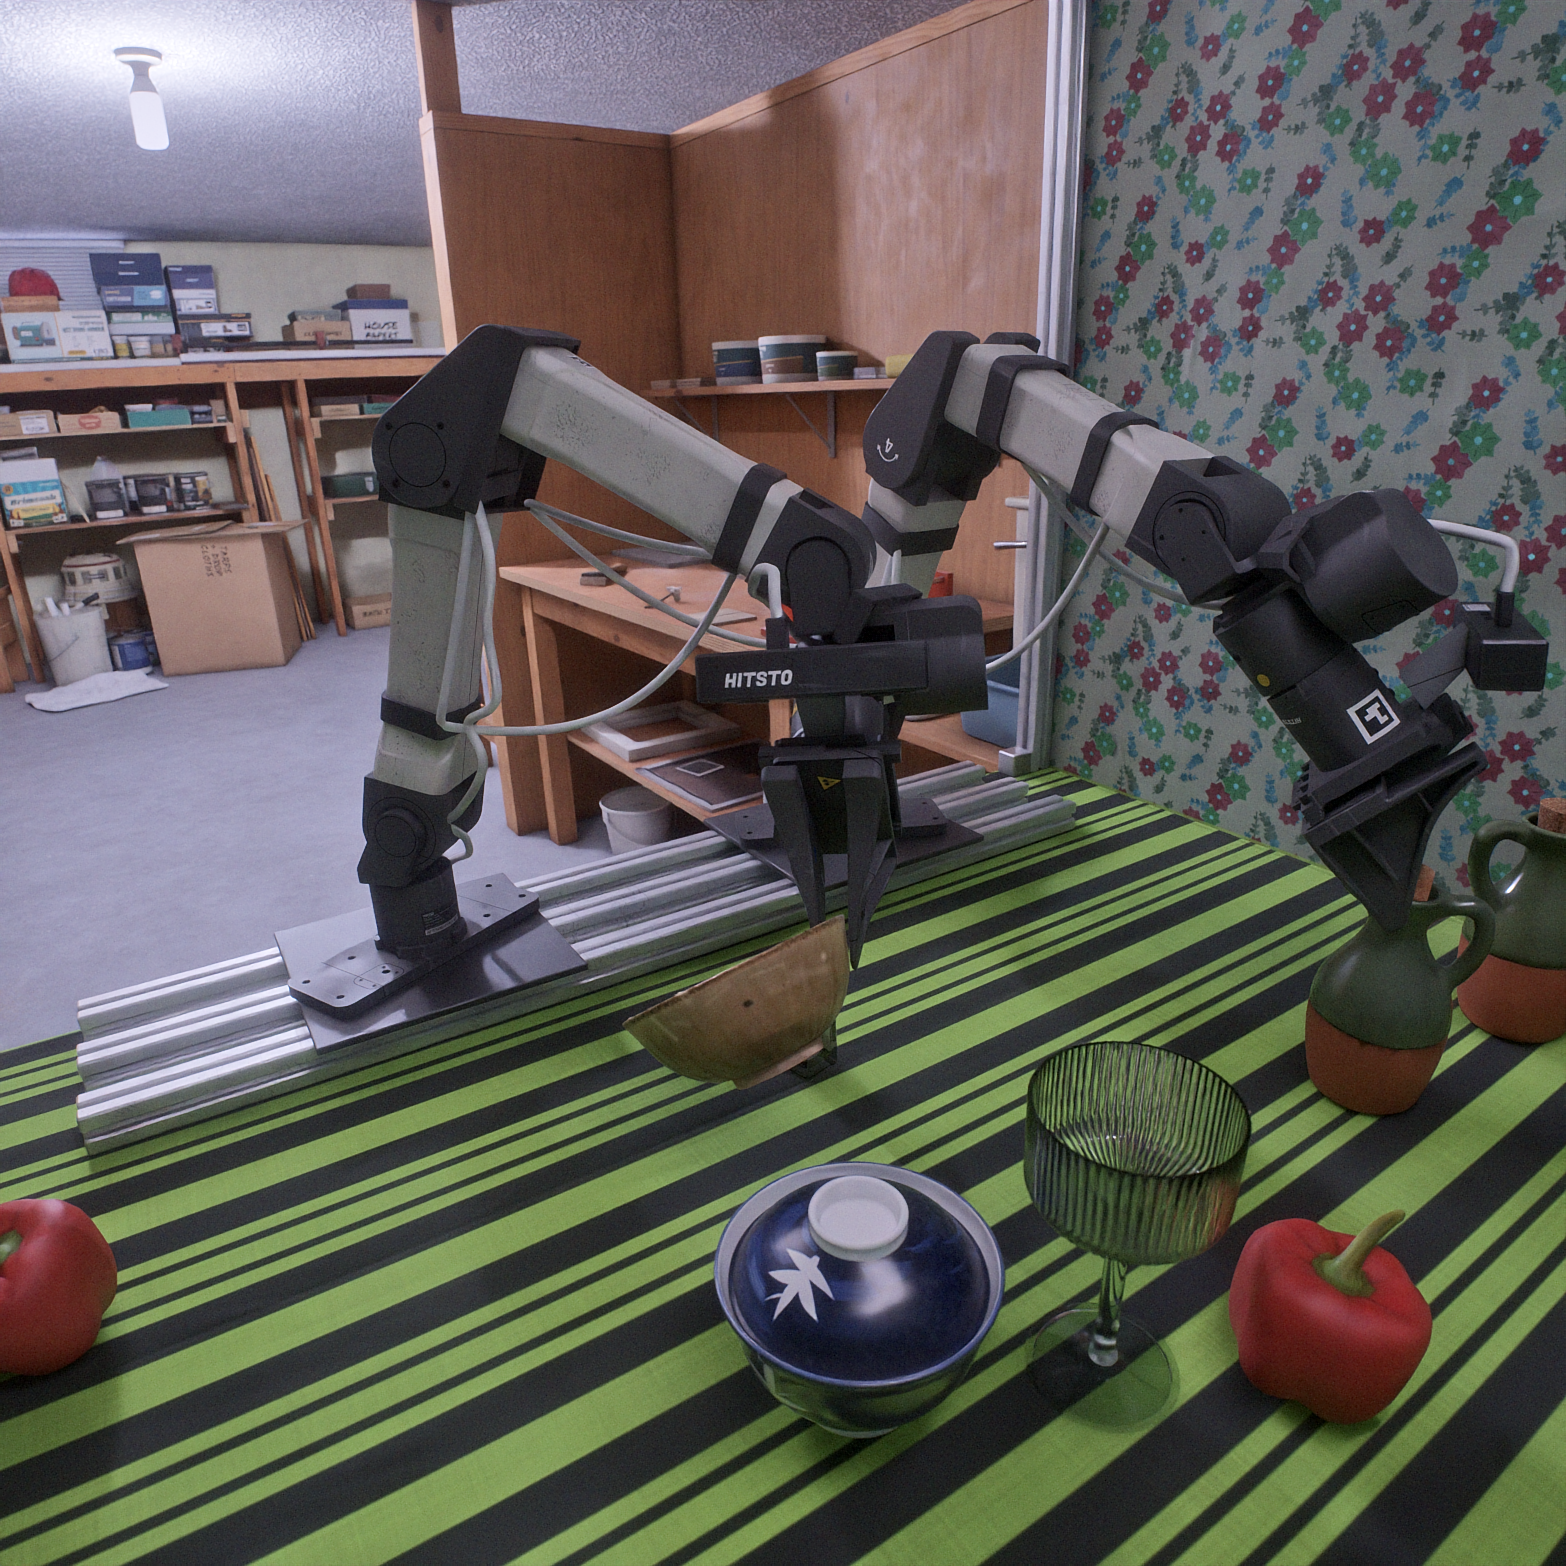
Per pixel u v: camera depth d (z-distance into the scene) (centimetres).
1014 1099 66.8
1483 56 70.7
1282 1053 70.3
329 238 558.8
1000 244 190.5
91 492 500.5
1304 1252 45.5
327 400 578.0
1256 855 100.0
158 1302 52.6
